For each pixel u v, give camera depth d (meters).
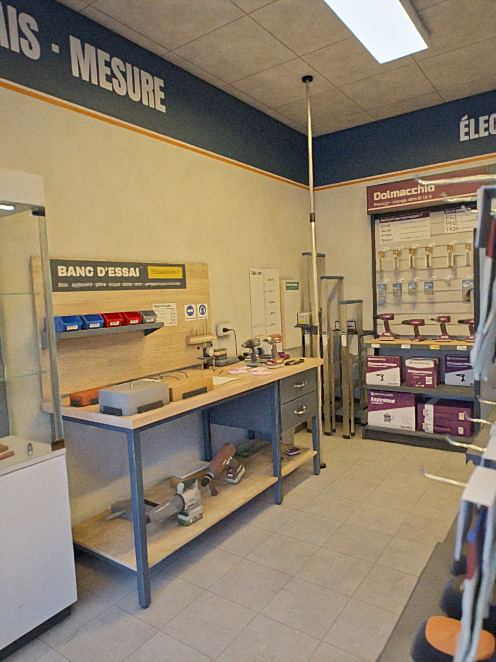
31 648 1.832
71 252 2.443
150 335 2.877
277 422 2.928
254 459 3.290
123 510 2.476
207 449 3.284
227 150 3.539
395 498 2.985
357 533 2.579
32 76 2.259
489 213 0.734
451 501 2.907
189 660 1.734
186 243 3.172
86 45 2.507
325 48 2.950
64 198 2.407
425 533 2.546
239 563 2.345
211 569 2.305
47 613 1.874
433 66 3.261
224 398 2.486
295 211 4.418
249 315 3.801
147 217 2.879
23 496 1.788
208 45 2.850
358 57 3.085
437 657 0.986
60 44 2.381
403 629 1.121
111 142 2.649
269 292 4.038
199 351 3.258
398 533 2.559
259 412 3.038
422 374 3.847
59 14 2.374
